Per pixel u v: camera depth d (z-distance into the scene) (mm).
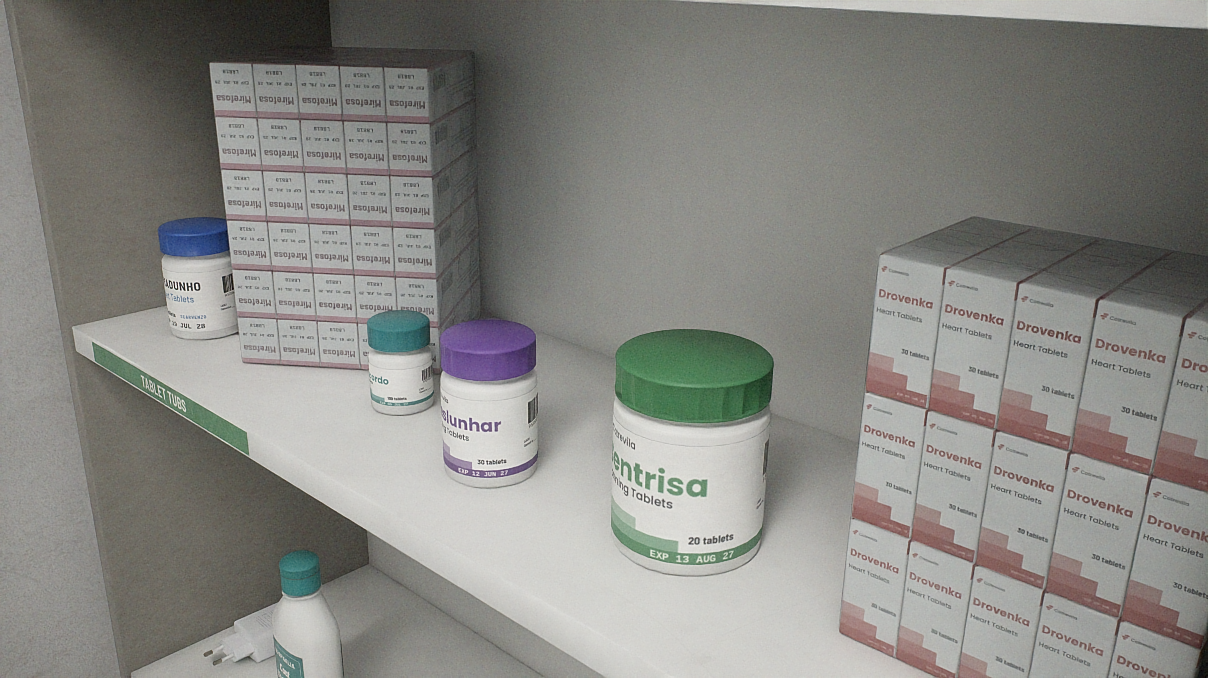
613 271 800
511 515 591
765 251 699
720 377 506
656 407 509
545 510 597
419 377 708
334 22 968
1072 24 534
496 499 608
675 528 525
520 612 529
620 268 794
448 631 1055
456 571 560
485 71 844
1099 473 391
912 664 468
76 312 871
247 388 754
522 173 843
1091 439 390
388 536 600
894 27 600
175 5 867
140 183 883
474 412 601
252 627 1010
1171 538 380
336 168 736
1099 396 384
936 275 414
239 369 788
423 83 709
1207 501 369
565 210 820
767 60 662
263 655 1003
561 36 778
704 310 748
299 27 952
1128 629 399
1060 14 286
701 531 525
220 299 839
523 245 864
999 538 425
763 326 715
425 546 575
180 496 982
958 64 579
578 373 790
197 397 738
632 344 547
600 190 789
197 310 833
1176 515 377
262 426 695
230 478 1016
